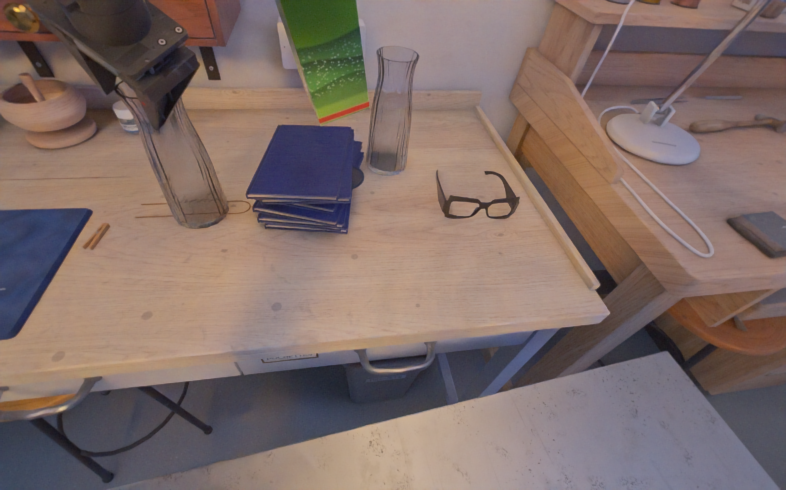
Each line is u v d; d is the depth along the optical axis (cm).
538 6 71.5
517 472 31.8
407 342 45.6
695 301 70.6
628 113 75.5
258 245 51.3
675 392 38.1
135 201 55.3
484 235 56.5
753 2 65.3
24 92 62.3
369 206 59.0
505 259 53.4
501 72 81.1
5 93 59.4
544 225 59.3
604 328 62.3
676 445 34.5
